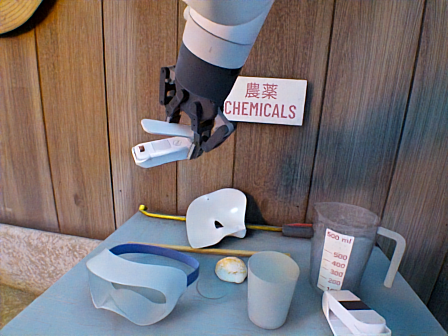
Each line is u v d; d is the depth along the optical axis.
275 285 0.403
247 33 0.223
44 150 0.659
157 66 0.563
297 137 0.564
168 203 0.652
